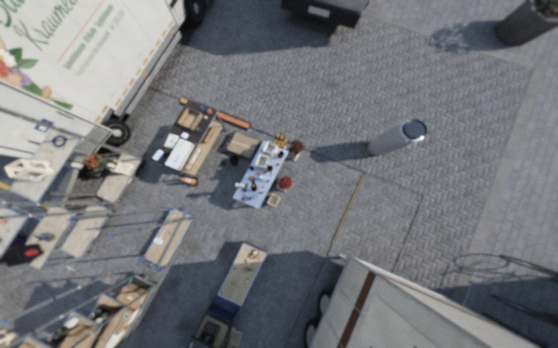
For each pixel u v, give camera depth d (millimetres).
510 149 3449
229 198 3475
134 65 3061
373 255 3246
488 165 3418
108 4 2383
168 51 3546
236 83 3820
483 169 3414
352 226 3329
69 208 3535
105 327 2437
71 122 2492
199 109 2911
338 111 3663
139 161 3418
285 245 3316
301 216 3382
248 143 3445
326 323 2551
